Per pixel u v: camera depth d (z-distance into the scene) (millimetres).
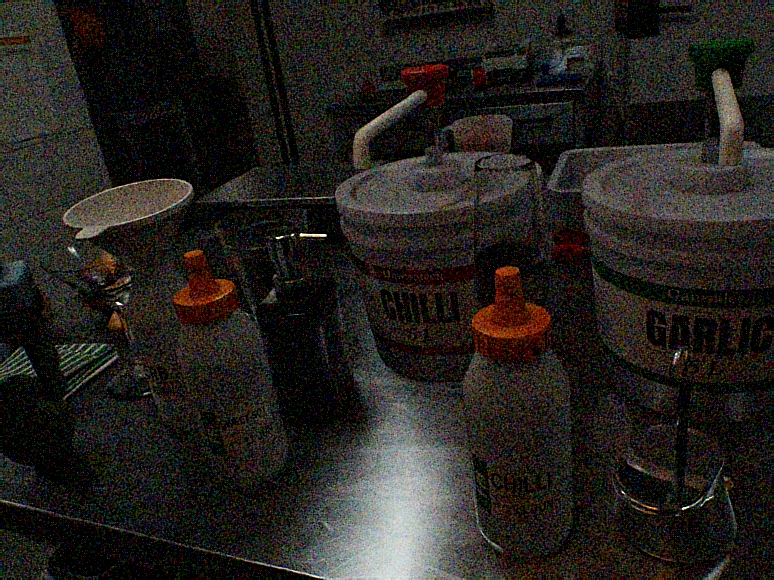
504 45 2506
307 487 562
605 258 571
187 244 1218
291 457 602
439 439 597
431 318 643
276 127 3369
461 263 613
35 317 575
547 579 445
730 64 509
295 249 598
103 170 2230
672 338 542
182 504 564
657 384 575
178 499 570
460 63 2871
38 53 1985
